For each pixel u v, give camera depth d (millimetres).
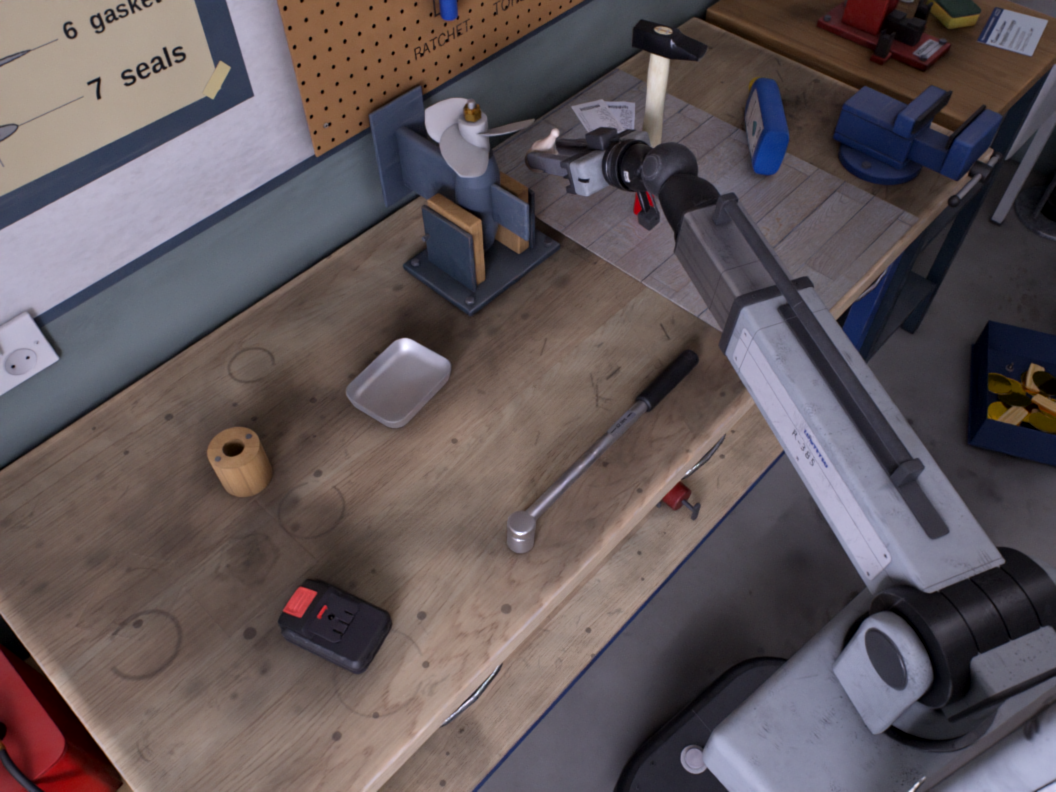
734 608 1975
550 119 1579
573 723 1824
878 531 840
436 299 1316
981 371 2295
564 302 1311
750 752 886
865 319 1838
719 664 1897
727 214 1030
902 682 790
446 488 1117
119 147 1029
